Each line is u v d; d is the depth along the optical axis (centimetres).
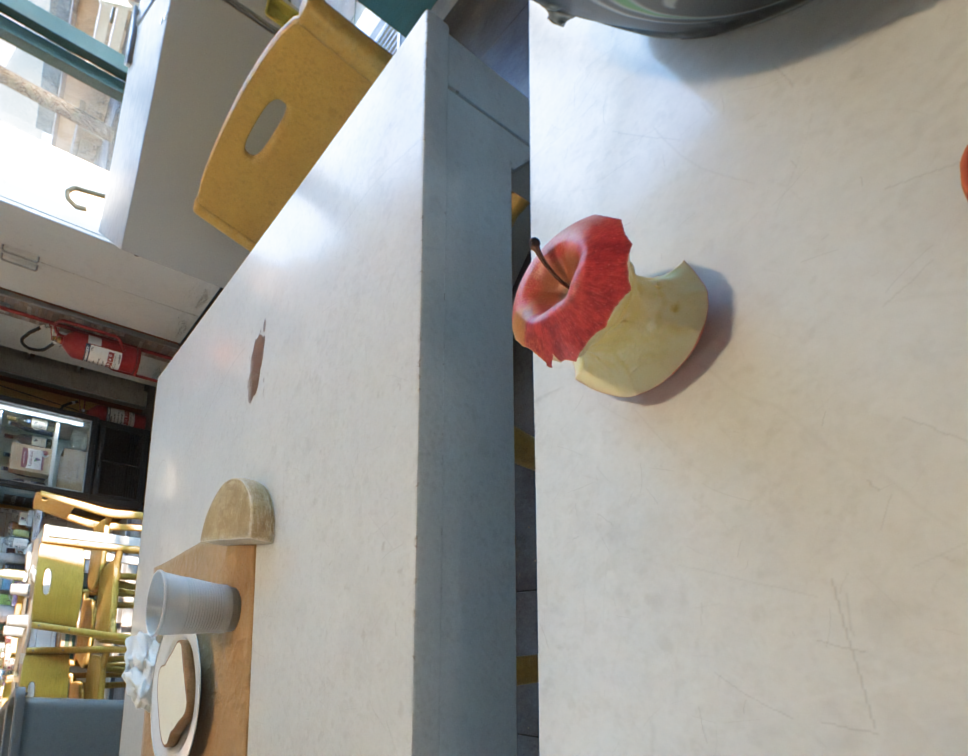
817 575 20.8
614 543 27.6
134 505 429.6
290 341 62.5
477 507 44.5
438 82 47.7
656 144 28.6
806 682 20.7
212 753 65.8
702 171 26.4
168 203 104.3
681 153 27.4
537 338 24.2
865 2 22.2
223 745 63.5
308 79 74.3
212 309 88.8
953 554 18.1
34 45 238.0
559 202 33.2
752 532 22.7
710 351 25.0
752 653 22.2
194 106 99.3
